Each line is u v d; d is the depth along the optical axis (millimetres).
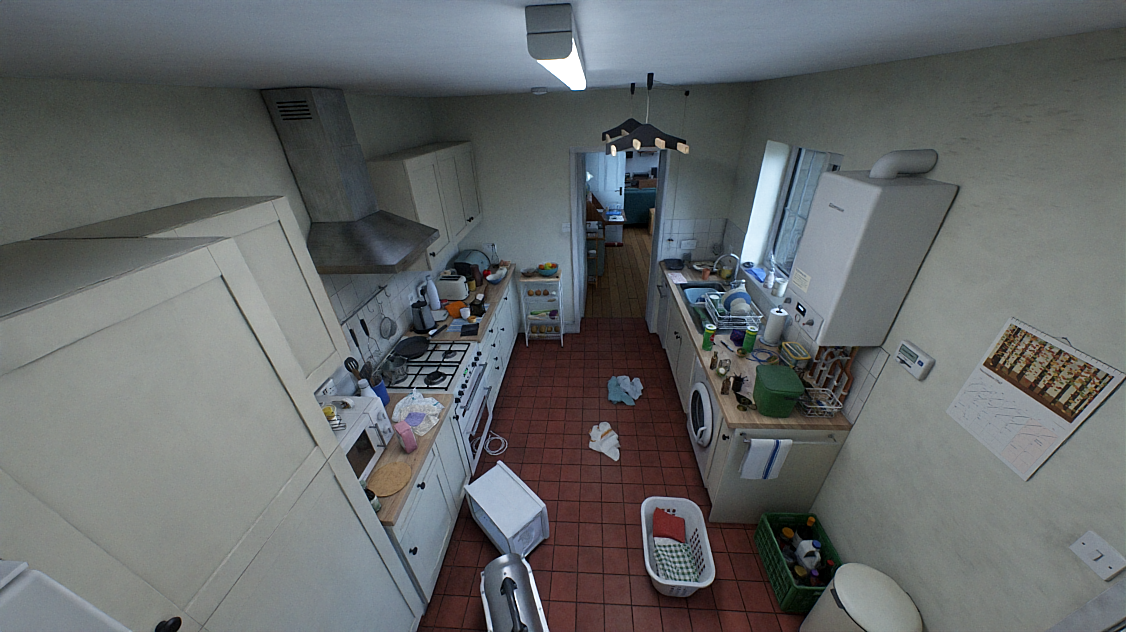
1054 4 631
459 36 673
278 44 671
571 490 2633
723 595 2039
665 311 3766
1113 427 946
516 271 4098
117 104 1129
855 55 1326
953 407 1358
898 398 1611
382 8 474
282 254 1345
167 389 765
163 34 558
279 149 1713
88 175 1064
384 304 2564
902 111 1589
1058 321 1057
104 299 661
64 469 616
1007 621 1188
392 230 2008
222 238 891
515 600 1685
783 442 1896
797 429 1925
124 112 1146
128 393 701
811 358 2240
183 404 795
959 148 1342
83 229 1014
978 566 1277
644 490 2612
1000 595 1208
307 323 1463
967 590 1315
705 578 1960
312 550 1161
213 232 1093
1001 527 1205
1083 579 1004
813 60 1444
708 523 2389
